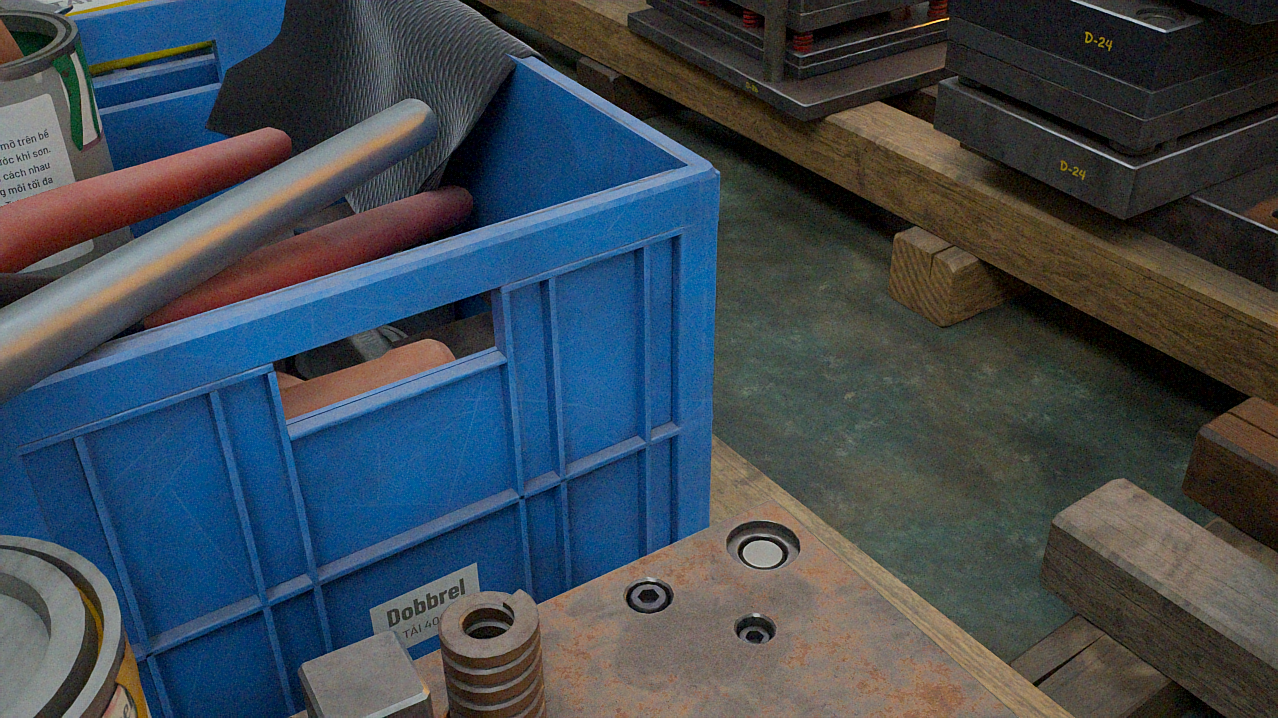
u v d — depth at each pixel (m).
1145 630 0.760
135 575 0.507
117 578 0.503
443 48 0.723
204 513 0.512
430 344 0.608
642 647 0.466
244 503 0.511
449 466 0.575
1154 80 0.909
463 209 0.756
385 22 0.765
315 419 0.517
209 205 0.516
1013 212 1.109
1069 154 0.995
